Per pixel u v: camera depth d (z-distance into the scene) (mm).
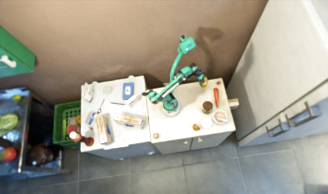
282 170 2260
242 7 1348
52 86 1968
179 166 2371
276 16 1207
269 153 2335
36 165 2154
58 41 1412
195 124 1533
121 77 1985
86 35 1395
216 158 2366
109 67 1796
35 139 2433
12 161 1677
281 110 1321
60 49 1491
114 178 2387
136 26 1379
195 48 1704
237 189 2233
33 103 2256
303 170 2242
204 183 2283
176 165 2378
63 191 2385
